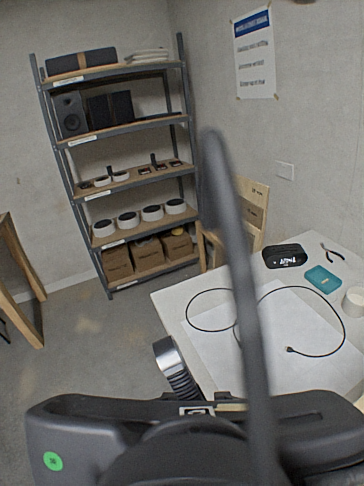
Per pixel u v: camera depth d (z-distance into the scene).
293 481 0.073
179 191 2.120
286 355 0.522
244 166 1.305
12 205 1.581
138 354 1.426
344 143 0.692
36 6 0.986
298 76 0.742
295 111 0.833
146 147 1.824
